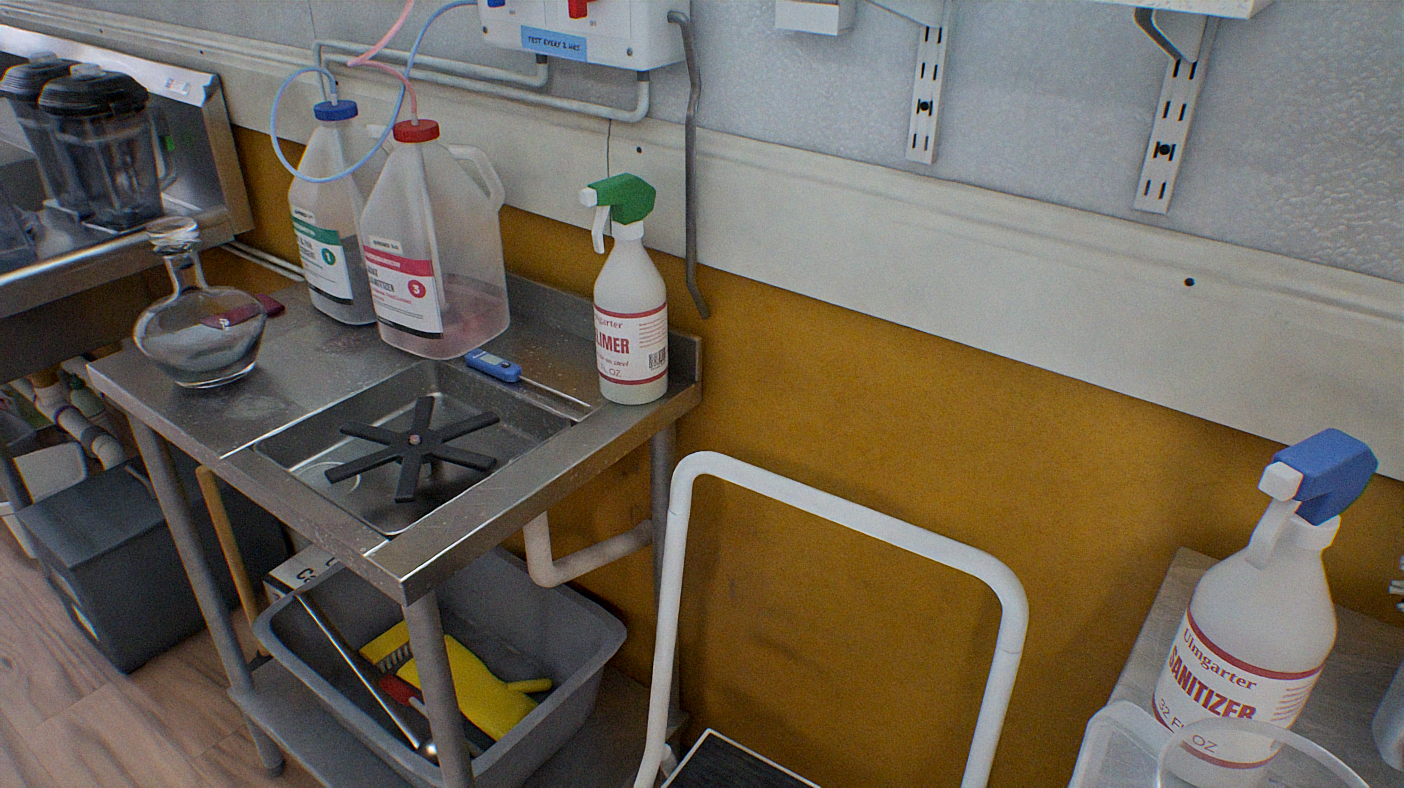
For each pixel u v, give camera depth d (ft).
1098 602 3.155
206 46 5.154
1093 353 2.730
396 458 3.432
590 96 3.589
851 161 3.002
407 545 2.929
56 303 5.994
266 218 5.654
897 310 3.087
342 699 4.272
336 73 4.491
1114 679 3.247
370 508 3.376
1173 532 2.876
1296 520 1.758
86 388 7.935
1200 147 2.366
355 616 5.161
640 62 3.027
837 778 4.493
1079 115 2.519
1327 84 2.137
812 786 3.632
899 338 3.204
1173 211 2.474
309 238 4.100
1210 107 2.313
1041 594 3.289
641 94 3.280
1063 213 2.639
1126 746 2.162
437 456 3.434
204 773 5.398
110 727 5.666
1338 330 2.303
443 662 3.161
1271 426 2.499
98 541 5.643
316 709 4.919
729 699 4.771
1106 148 2.512
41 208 6.878
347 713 4.201
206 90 5.117
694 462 2.930
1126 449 2.859
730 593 4.388
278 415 3.581
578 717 4.712
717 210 3.377
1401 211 2.150
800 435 3.682
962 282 2.897
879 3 2.269
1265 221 2.344
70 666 6.085
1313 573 1.793
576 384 3.789
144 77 5.512
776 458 3.819
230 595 6.454
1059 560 3.182
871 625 3.892
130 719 5.723
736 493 4.061
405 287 3.794
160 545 5.898
